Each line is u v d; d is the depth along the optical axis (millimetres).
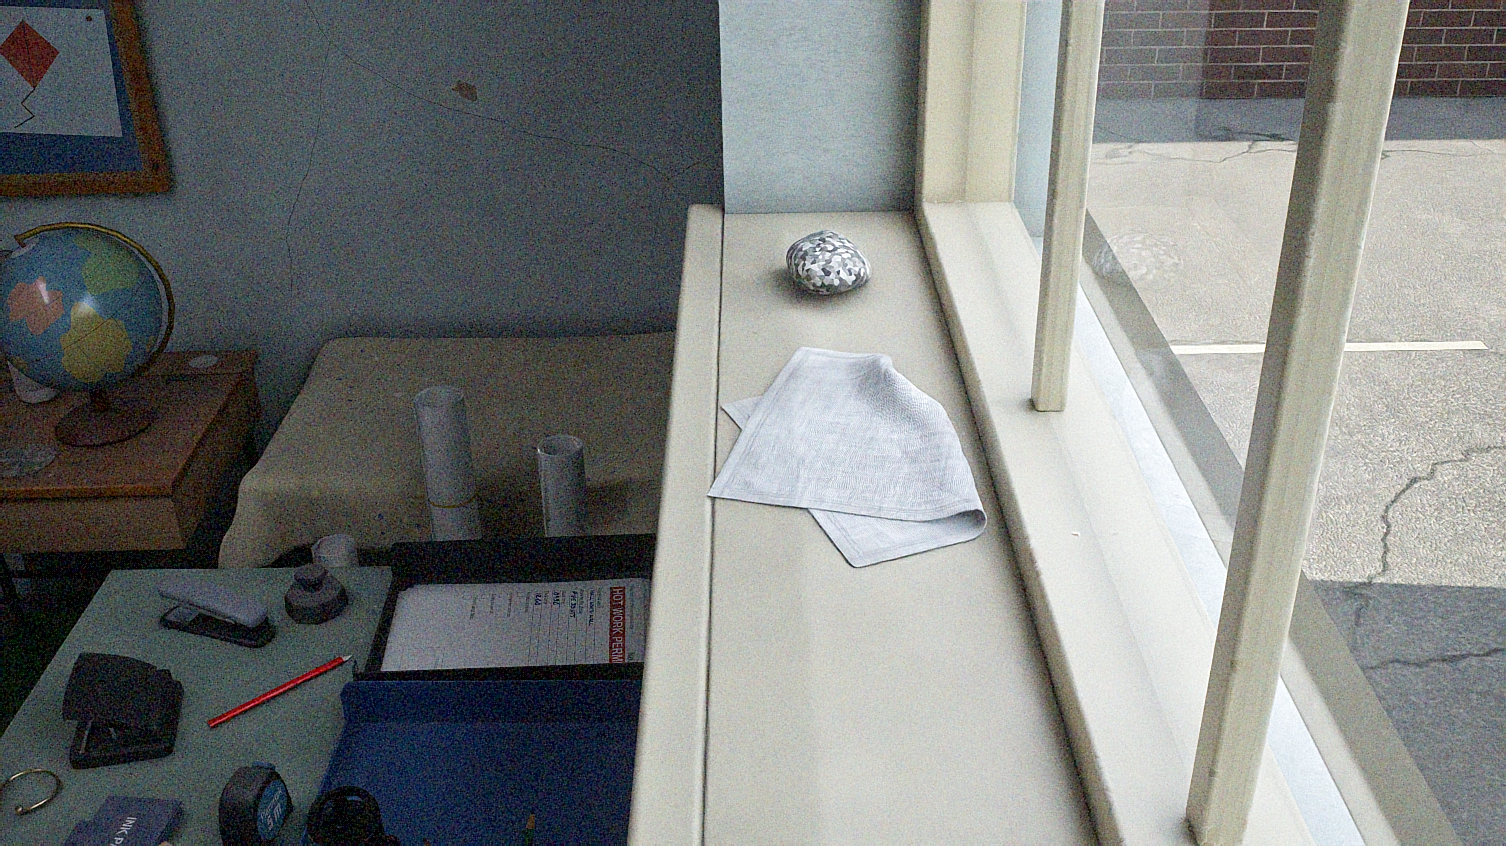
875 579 797
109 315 2120
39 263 2097
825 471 896
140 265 2195
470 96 2367
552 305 2547
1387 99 432
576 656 1638
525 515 2138
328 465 2151
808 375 1014
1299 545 509
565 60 2340
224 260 2502
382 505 2121
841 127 1267
